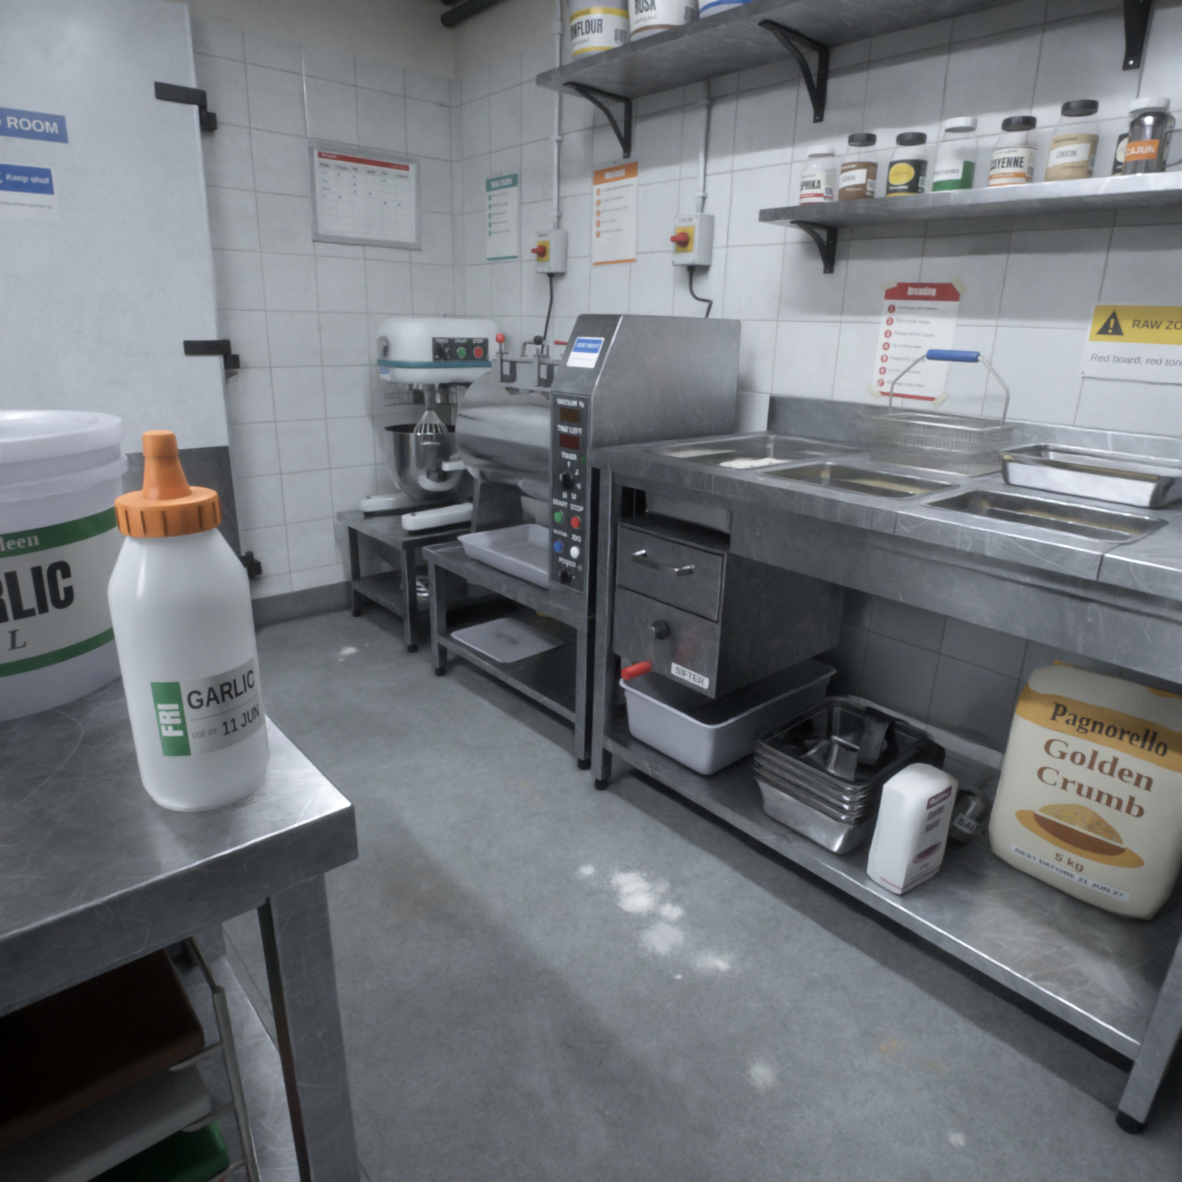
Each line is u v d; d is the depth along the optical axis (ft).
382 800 6.545
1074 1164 3.714
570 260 8.970
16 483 1.614
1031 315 5.481
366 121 9.386
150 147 7.763
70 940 1.201
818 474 5.555
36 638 1.730
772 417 7.225
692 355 6.599
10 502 1.616
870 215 5.698
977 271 5.696
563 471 6.426
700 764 5.969
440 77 9.840
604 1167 3.687
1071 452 5.267
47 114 7.144
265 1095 2.142
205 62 8.123
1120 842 4.430
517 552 8.568
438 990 4.678
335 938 5.050
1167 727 4.235
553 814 6.429
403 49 9.444
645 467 5.467
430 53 9.675
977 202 5.004
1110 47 4.807
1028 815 4.782
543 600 6.928
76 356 7.817
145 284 8.056
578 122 8.451
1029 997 4.142
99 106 7.393
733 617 5.490
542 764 7.160
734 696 7.327
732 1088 4.105
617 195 8.214
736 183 7.105
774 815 5.445
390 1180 3.595
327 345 9.795
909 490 5.127
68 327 7.707
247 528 9.720
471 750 7.360
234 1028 2.348
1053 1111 3.986
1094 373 5.241
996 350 5.706
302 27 8.645
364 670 8.974
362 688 8.534
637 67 6.821
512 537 8.782
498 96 9.368
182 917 1.317
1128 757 4.350
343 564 10.713
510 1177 3.629
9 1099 1.420
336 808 1.478
